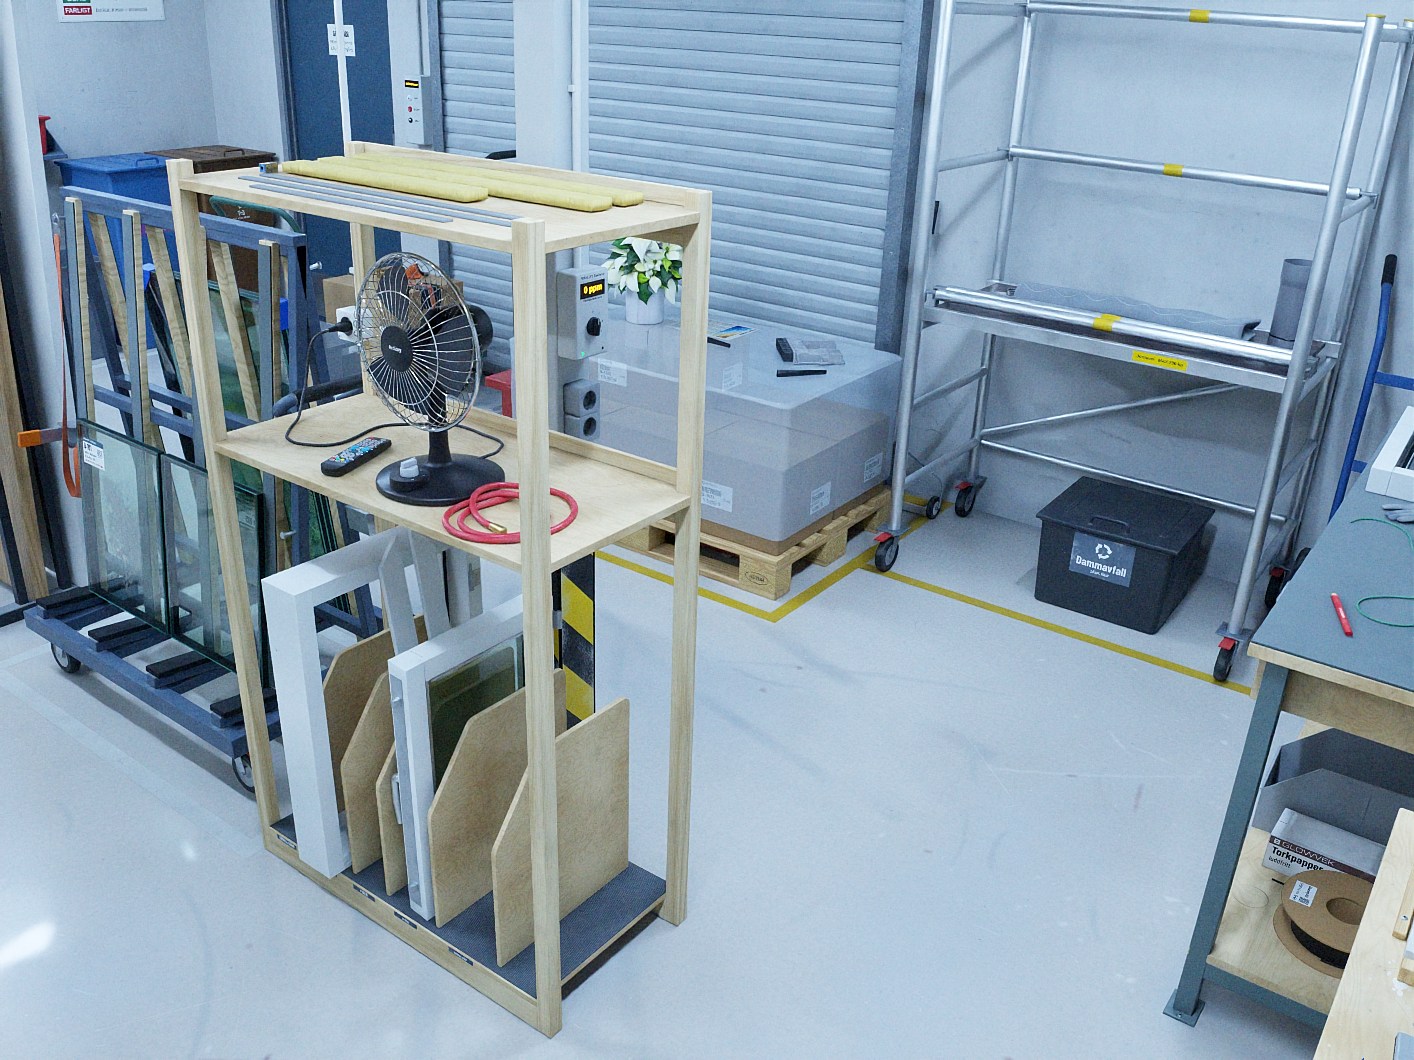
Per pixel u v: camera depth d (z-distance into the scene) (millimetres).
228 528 2419
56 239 3108
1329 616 2142
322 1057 2234
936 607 3999
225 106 6803
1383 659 2004
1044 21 4021
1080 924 2640
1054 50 4033
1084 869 2811
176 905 2585
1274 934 2381
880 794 3053
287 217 4792
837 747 3237
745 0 4590
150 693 2984
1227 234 3896
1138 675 3638
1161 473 4284
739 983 2450
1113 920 2654
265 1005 2342
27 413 3541
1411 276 3616
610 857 2574
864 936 2587
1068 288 3885
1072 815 2998
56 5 6003
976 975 2491
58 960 2419
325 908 2600
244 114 6722
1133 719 3412
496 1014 2350
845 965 2507
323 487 2156
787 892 2707
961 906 2683
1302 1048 2329
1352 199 3521
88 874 2659
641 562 4229
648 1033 2322
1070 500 4055
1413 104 3467
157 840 2777
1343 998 1247
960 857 2837
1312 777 2583
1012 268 4370
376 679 2674
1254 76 3697
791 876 2757
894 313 4626
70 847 2739
